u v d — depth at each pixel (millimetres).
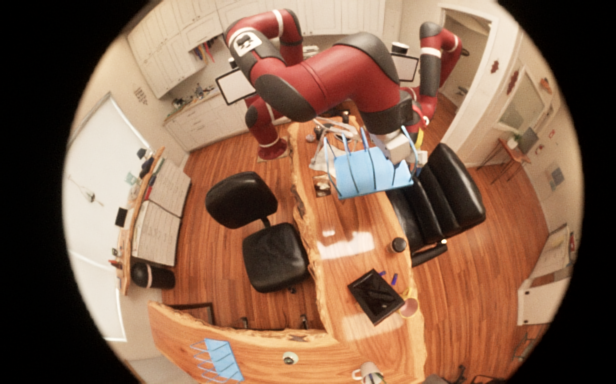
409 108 215
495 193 1461
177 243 1401
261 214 864
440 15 501
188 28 549
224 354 357
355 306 507
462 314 838
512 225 1156
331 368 364
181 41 658
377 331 441
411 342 386
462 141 1204
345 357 391
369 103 201
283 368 363
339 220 691
